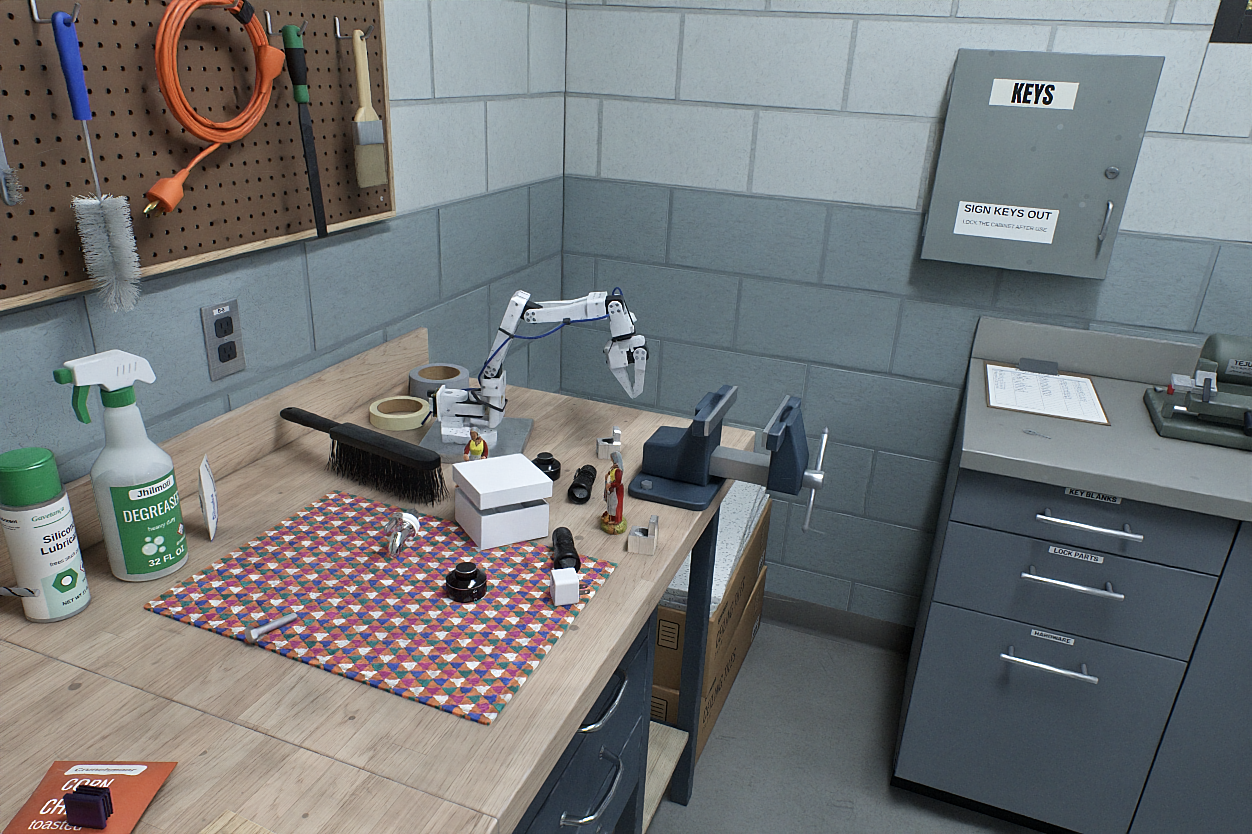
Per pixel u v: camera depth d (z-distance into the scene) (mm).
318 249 1500
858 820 1935
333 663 959
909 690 1956
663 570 1172
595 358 2498
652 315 2387
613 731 1278
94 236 1030
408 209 1719
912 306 2131
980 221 1927
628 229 2325
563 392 2577
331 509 1268
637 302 2390
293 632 1005
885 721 2229
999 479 1612
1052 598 1655
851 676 2385
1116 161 1797
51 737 847
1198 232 1868
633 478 1416
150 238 1159
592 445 1526
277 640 990
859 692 2327
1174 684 1630
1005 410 1781
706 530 1675
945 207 1943
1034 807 1826
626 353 1417
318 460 1420
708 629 1896
